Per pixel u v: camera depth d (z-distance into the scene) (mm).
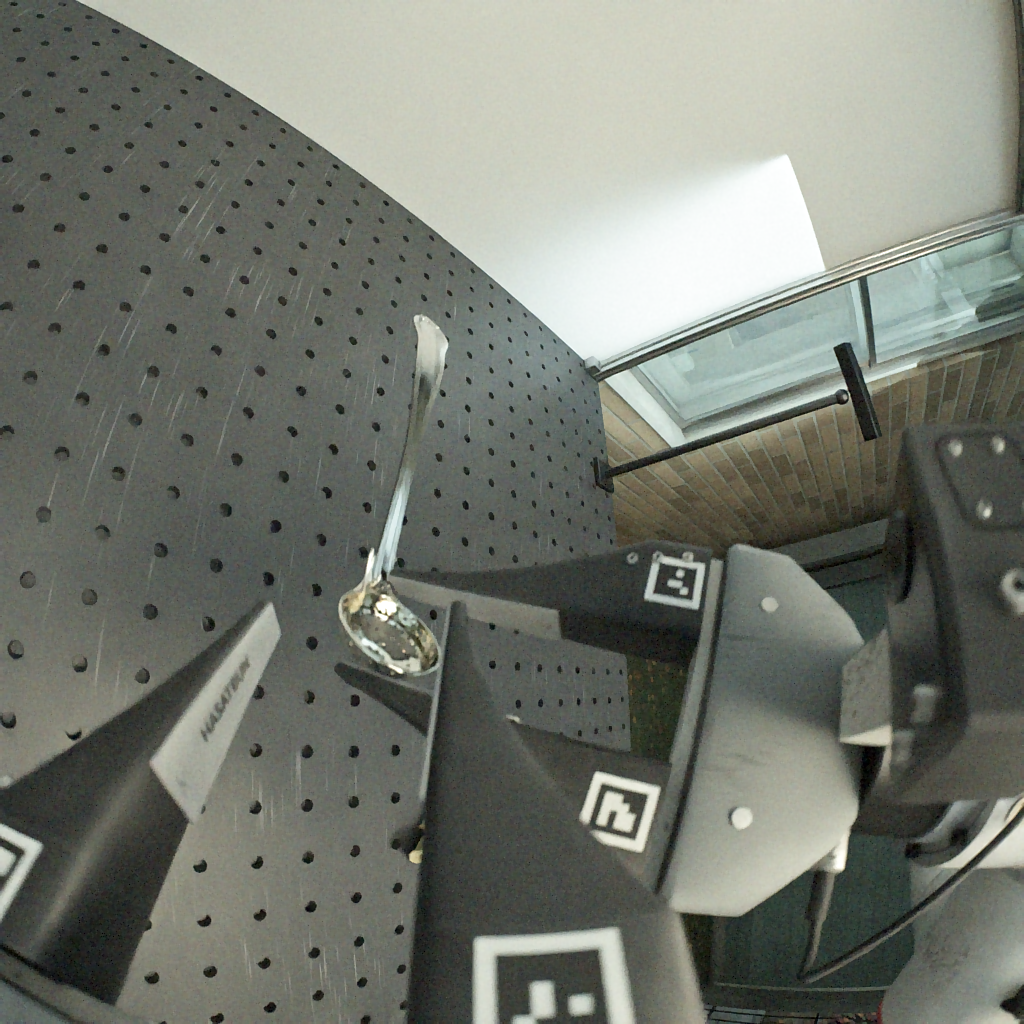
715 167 619
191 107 409
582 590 165
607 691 805
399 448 577
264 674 378
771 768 110
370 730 443
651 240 772
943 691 52
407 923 391
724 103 513
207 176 424
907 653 75
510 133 590
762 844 97
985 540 58
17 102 228
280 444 450
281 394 463
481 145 608
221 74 439
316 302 524
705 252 786
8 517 239
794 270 798
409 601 530
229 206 445
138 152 352
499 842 64
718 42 427
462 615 131
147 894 60
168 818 74
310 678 412
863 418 683
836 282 780
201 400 390
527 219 740
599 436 1042
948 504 66
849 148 533
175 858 263
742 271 819
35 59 232
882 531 2029
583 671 762
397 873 407
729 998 2159
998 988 61
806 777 105
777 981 2218
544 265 836
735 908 89
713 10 385
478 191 686
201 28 366
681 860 99
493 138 597
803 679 124
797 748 112
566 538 823
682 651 155
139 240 354
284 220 507
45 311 276
